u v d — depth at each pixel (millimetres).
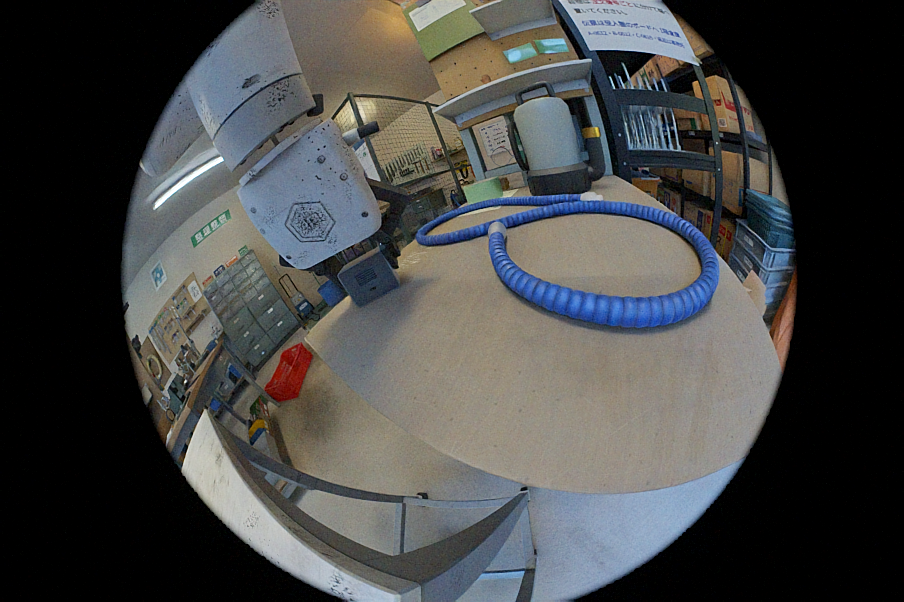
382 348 133
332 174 95
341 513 321
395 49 1064
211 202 1099
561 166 274
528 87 237
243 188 63
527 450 51
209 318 1152
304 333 2177
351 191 111
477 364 97
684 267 75
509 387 79
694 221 774
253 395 1187
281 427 813
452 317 138
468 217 378
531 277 118
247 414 901
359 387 105
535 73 245
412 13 214
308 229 113
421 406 84
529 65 288
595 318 80
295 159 74
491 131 2714
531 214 233
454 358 106
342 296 2756
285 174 76
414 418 79
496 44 271
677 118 479
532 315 112
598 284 108
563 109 219
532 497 358
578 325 91
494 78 353
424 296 177
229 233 1518
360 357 132
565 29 181
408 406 86
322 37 433
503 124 2552
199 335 915
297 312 2661
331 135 80
